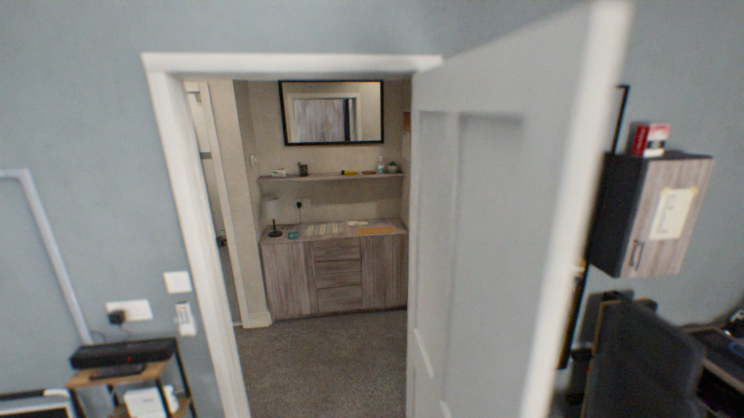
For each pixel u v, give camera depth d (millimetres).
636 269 1324
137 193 1133
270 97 2743
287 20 1030
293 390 2262
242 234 2634
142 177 1119
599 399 1292
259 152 2874
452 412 953
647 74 1262
